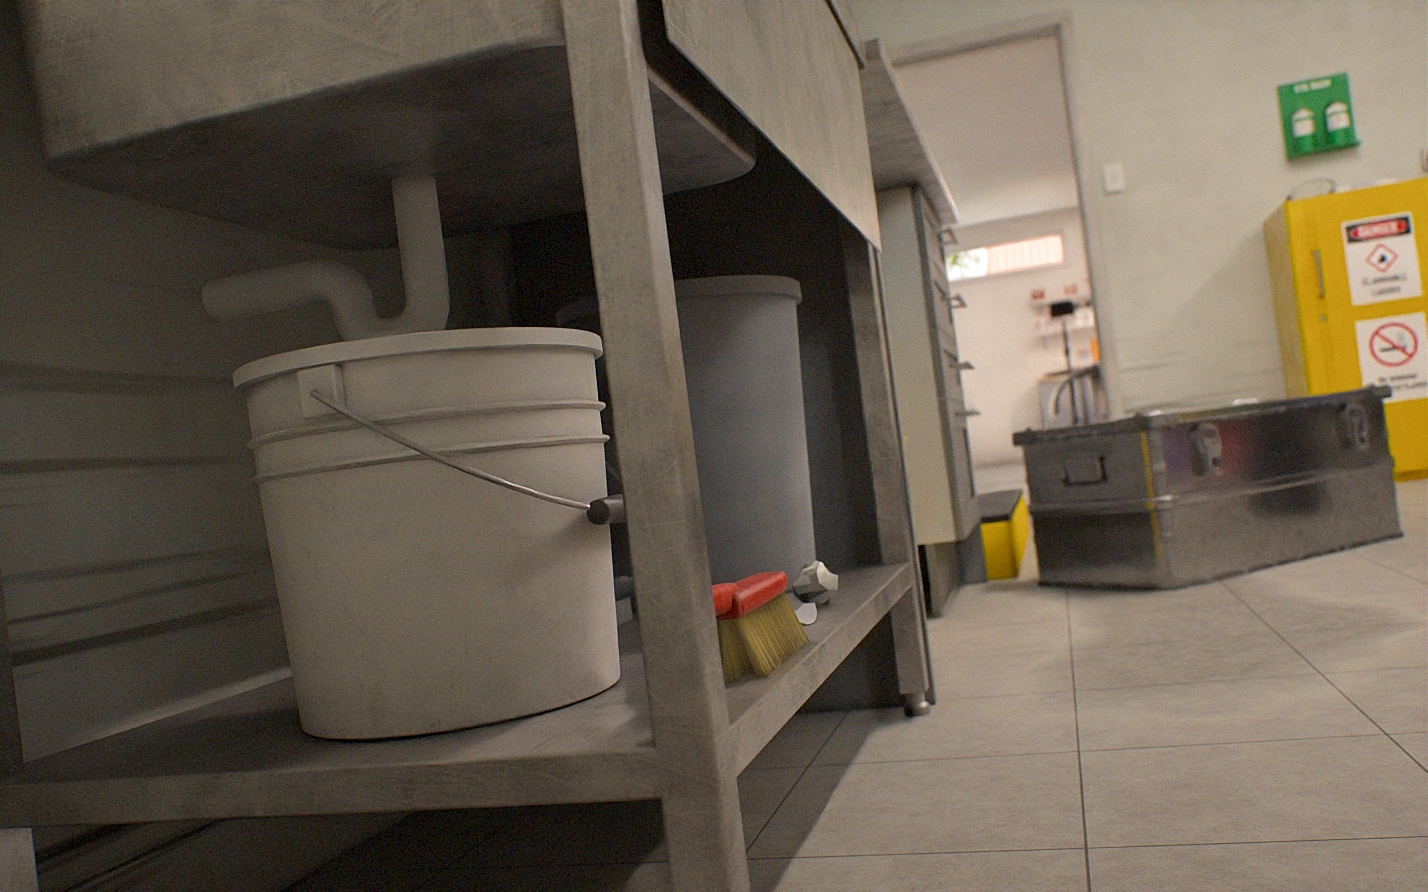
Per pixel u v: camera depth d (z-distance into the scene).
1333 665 1.490
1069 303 9.862
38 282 0.950
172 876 0.991
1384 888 0.808
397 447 0.753
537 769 0.667
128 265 1.048
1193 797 1.051
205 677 1.075
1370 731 1.183
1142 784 1.108
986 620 2.226
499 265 1.654
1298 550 2.482
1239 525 2.400
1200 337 4.770
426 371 0.757
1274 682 1.441
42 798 0.766
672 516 0.641
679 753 0.643
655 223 0.655
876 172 2.197
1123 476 2.371
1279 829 0.945
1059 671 1.672
